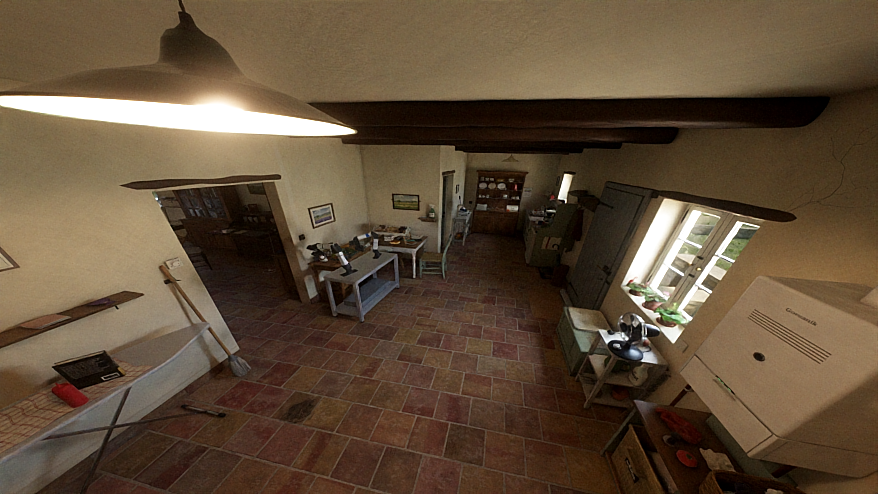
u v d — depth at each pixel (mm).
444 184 5242
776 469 1005
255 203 4824
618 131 2023
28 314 1271
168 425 1821
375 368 2367
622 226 2497
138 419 1763
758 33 575
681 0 469
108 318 1547
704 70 803
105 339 1548
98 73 252
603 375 1815
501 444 1759
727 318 1014
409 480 1548
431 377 2286
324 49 726
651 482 1234
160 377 1851
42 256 1286
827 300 753
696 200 1654
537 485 1541
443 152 3873
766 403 837
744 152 1382
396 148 3808
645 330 1585
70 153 1322
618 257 2502
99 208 1446
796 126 1123
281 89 1177
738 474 956
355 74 936
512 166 6184
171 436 1752
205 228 4853
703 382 1076
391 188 4142
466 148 4647
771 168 1230
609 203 2868
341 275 2839
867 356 637
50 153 1264
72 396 1181
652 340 1880
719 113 1128
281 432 1796
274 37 661
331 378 2246
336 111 1441
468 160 6311
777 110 1085
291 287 3538
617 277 2523
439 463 1639
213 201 4678
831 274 958
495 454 1698
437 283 4037
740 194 1368
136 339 1689
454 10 520
